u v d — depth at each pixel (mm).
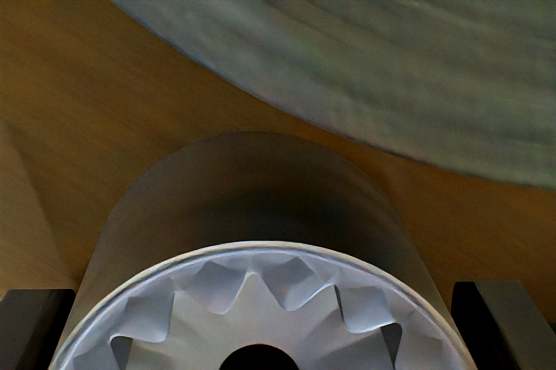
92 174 146
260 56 93
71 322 105
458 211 148
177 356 121
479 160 95
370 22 93
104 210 147
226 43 93
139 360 121
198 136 145
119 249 113
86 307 102
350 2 92
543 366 104
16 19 141
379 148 95
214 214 108
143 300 100
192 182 123
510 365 104
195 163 132
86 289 111
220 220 106
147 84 144
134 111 144
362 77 94
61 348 100
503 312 118
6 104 143
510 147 95
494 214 148
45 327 116
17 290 127
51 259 148
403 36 93
